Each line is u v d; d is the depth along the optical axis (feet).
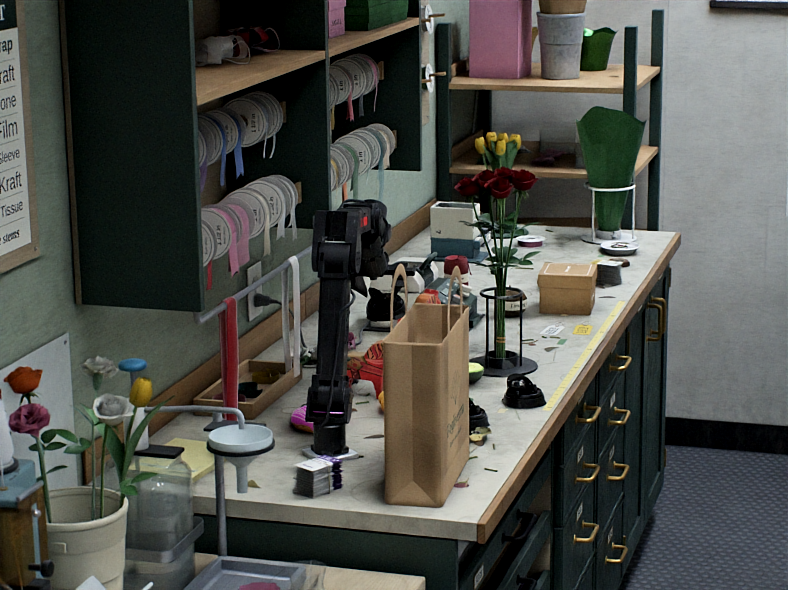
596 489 14.247
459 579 10.495
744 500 18.585
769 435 19.934
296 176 12.443
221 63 11.531
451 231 16.311
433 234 16.368
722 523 17.974
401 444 10.309
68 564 9.012
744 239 19.502
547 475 12.606
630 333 15.428
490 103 19.541
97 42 10.117
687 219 19.629
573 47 17.887
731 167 19.354
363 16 13.321
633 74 17.272
